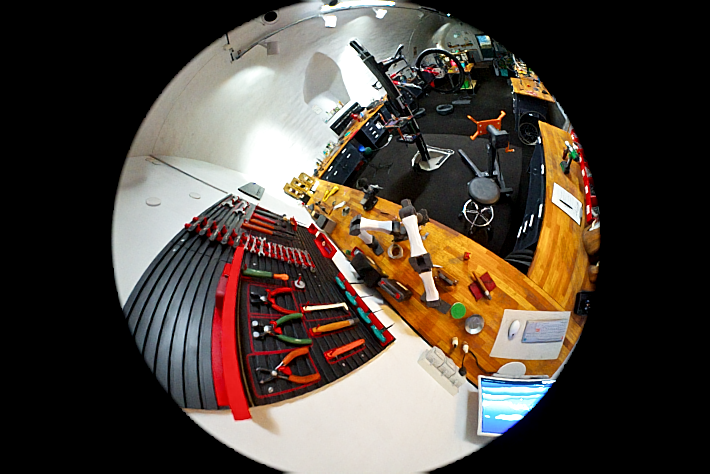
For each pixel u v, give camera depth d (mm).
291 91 1196
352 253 1220
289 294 408
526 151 585
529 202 541
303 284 477
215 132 674
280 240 699
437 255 740
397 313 801
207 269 221
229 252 339
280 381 133
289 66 666
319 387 165
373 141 2887
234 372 69
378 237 1102
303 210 2234
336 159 2681
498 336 305
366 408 151
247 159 1618
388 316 704
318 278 624
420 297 722
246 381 92
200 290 159
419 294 733
